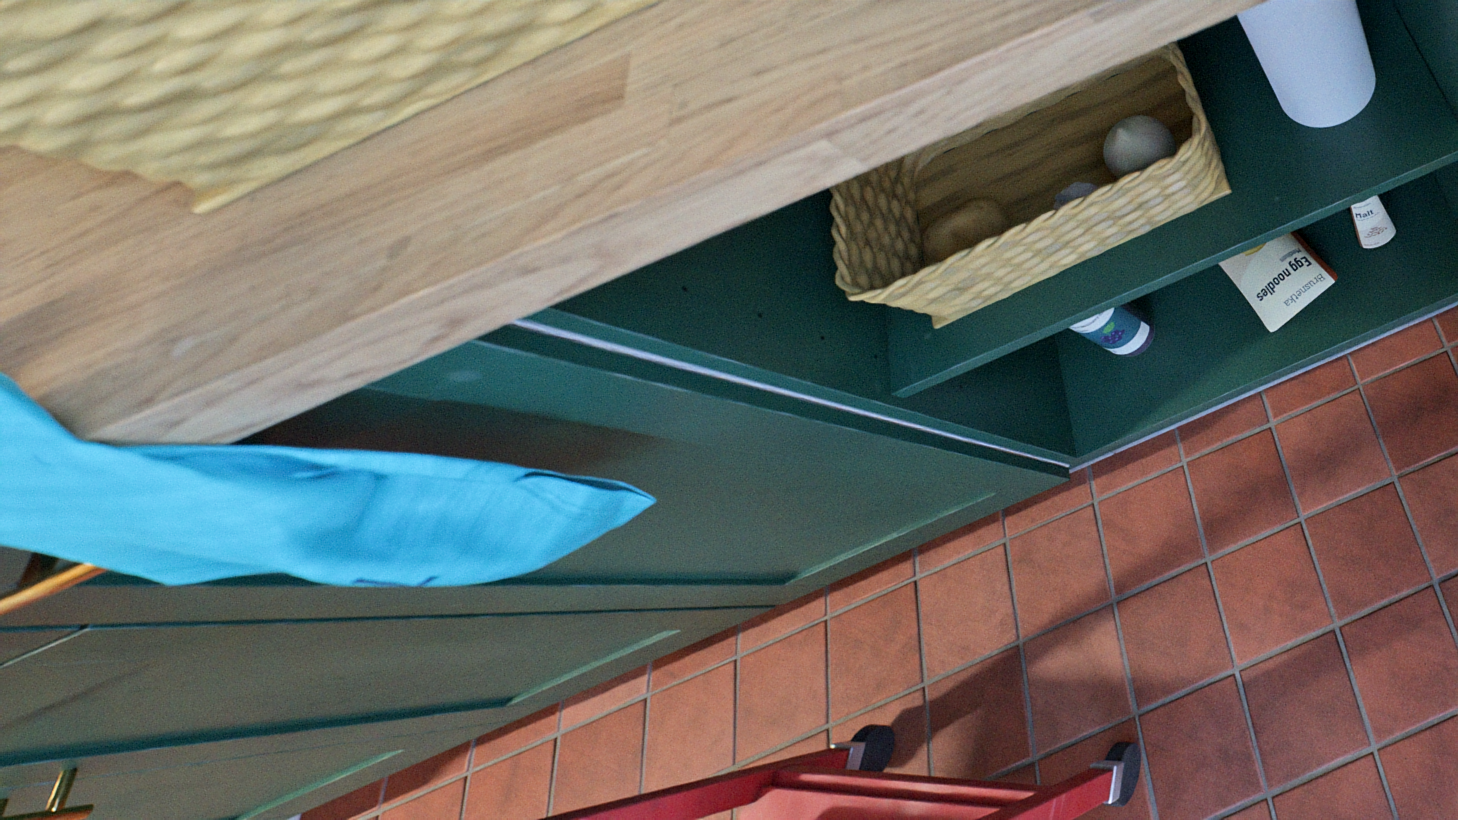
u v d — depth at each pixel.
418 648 0.753
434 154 0.396
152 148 0.368
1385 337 1.221
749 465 0.696
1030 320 0.742
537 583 0.722
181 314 0.374
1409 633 1.030
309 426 0.445
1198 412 1.197
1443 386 1.171
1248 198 0.764
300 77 0.372
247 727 0.757
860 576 1.187
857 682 1.117
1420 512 1.095
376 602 0.636
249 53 0.352
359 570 0.428
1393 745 0.976
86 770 0.690
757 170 0.366
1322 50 0.682
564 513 0.516
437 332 0.374
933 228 0.749
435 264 0.359
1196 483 1.167
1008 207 0.801
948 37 0.370
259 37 0.351
